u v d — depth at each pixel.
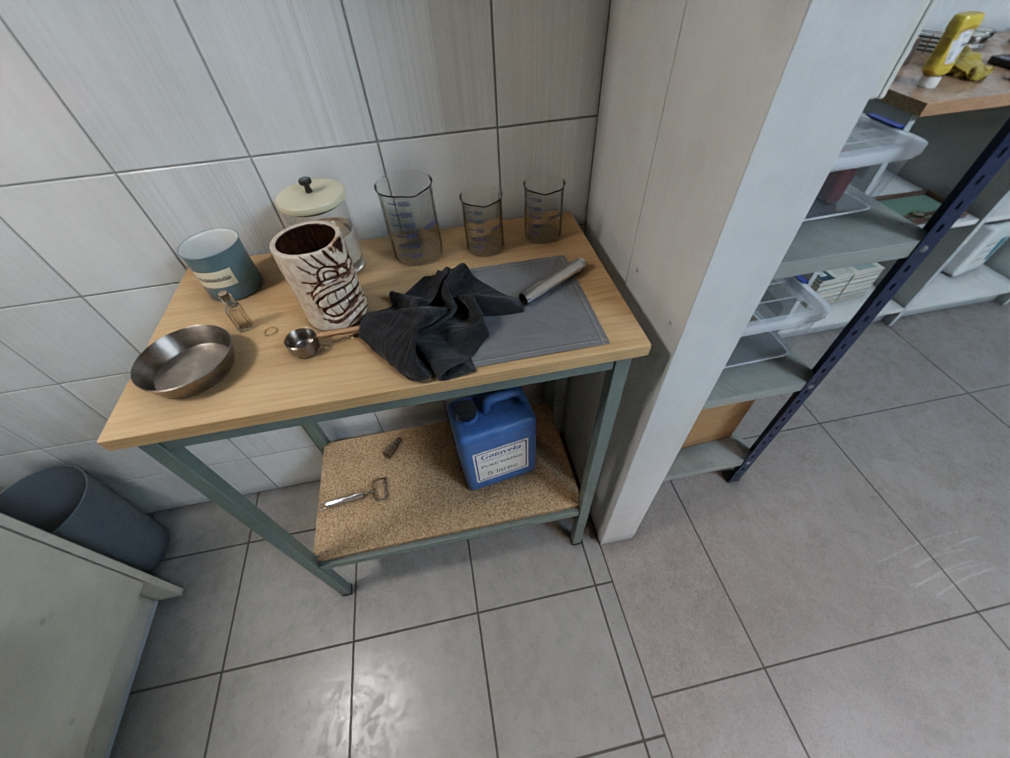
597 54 0.645
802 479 1.323
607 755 0.922
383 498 1.053
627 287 0.717
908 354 1.645
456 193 0.764
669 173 0.531
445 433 1.188
